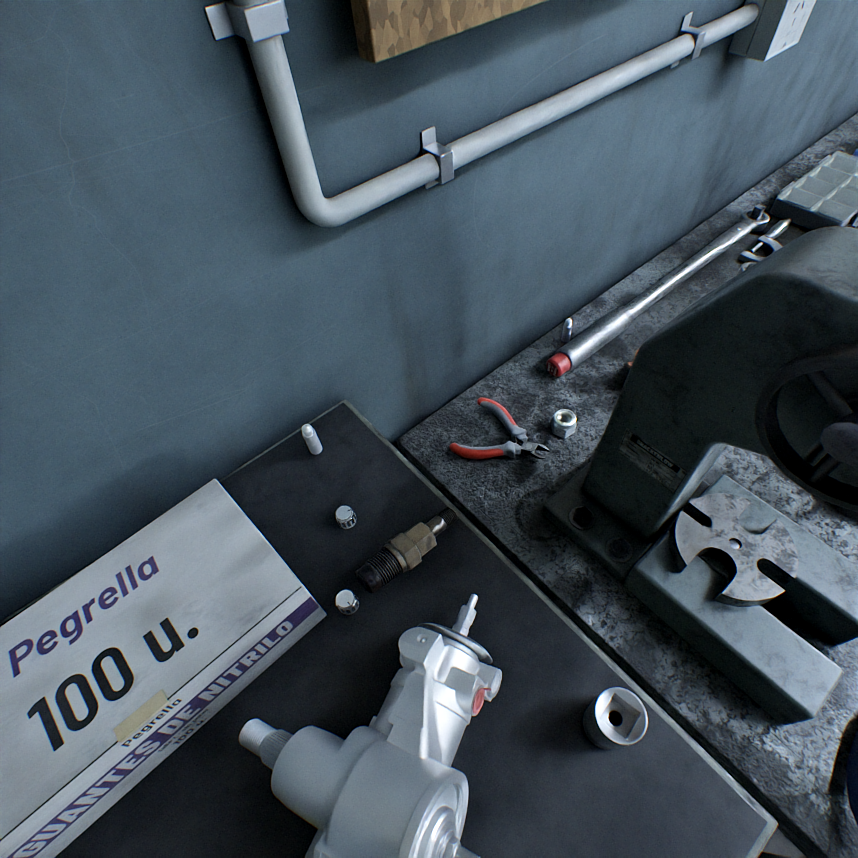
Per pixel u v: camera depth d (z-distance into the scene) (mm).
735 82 676
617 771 314
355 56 330
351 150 368
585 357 662
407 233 452
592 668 349
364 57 308
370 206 383
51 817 275
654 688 447
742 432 333
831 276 253
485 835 298
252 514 434
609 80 478
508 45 403
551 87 461
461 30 328
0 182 252
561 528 535
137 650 308
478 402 633
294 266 394
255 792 316
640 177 659
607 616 486
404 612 379
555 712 335
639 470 442
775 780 404
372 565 371
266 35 270
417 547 386
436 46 363
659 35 517
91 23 241
